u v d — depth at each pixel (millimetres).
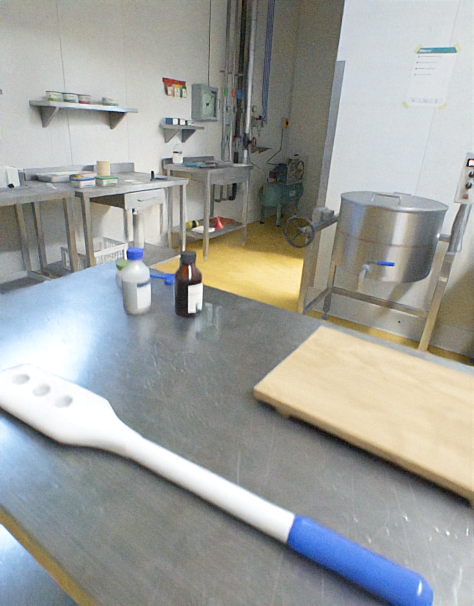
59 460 471
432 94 2156
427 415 539
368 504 437
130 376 637
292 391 575
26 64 2527
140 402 579
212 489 416
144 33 3249
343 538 369
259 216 5826
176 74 3680
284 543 390
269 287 3347
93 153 3136
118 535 389
